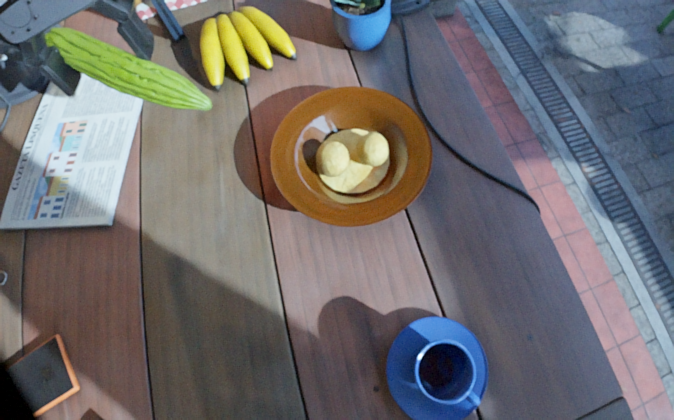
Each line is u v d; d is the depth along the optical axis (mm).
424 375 396
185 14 677
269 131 555
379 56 630
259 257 465
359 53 633
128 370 396
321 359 412
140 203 500
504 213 500
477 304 443
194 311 431
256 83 598
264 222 487
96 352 402
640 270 1215
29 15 234
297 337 422
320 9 685
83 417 365
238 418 379
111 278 446
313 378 402
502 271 463
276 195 506
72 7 245
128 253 462
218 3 692
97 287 439
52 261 451
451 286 453
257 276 454
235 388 393
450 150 545
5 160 522
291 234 481
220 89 591
